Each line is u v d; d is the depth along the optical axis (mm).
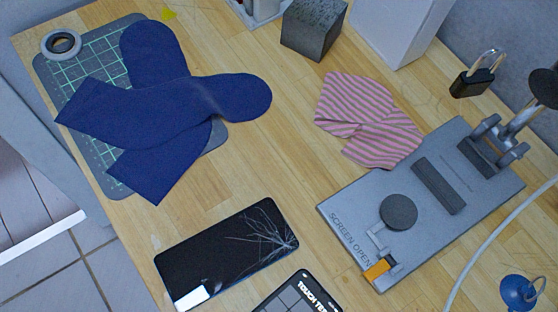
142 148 591
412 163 591
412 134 600
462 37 673
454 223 558
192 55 669
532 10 556
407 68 679
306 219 569
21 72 759
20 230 1397
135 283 1347
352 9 685
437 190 559
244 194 579
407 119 637
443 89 666
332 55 682
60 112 610
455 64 687
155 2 709
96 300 1320
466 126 619
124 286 1341
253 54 675
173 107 620
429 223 556
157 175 578
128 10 699
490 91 669
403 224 537
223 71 659
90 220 1422
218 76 651
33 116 837
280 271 539
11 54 719
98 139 597
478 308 533
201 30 690
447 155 598
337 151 612
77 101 619
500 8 593
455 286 537
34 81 635
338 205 560
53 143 934
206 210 567
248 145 609
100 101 620
